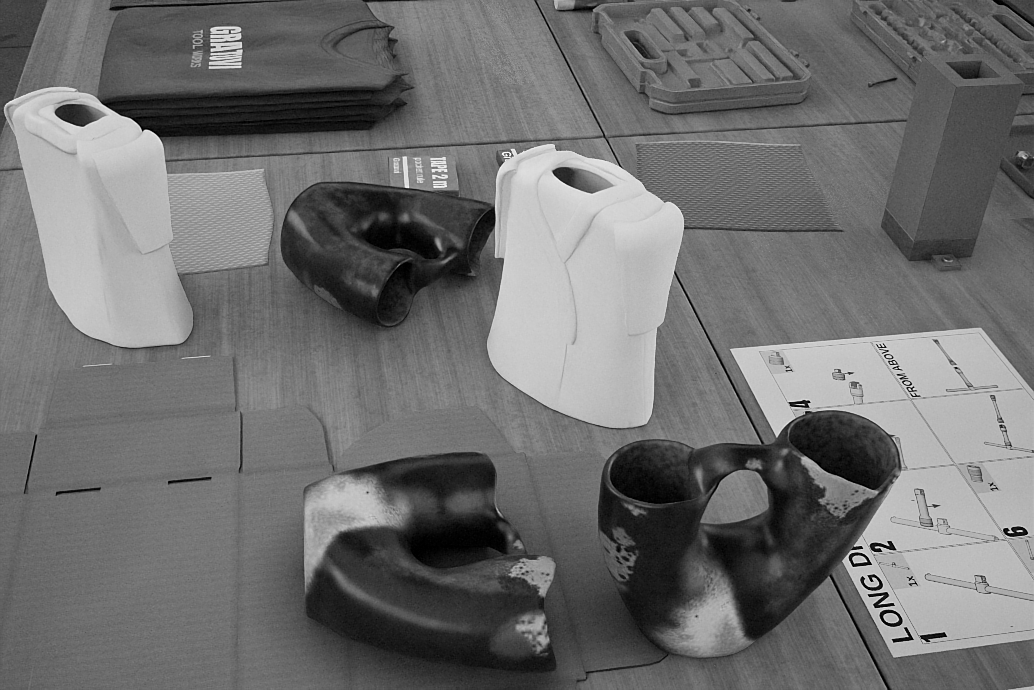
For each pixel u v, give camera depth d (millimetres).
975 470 983
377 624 769
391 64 1484
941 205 1201
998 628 851
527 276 1003
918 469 982
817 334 1129
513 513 923
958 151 1165
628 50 1568
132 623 826
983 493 962
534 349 1024
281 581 861
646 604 791
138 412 1004
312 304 1141
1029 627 853
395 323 1110
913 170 1212
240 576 864
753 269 1215
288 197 1299
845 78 1595
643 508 743
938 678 815
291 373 1057
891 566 895
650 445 794
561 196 940
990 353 1113
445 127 1444
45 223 1080
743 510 938
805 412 1036
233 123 1401
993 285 1206
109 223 1003
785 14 1768
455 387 1048
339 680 794
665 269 934
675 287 1185
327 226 1107
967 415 1040
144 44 1488
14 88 3288
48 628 821
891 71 1618
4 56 3452
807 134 1460
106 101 1352
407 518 834
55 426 987
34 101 1031
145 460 957
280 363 1067
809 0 1818
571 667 809
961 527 930
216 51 1482
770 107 1517
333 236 1099
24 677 788
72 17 1674
